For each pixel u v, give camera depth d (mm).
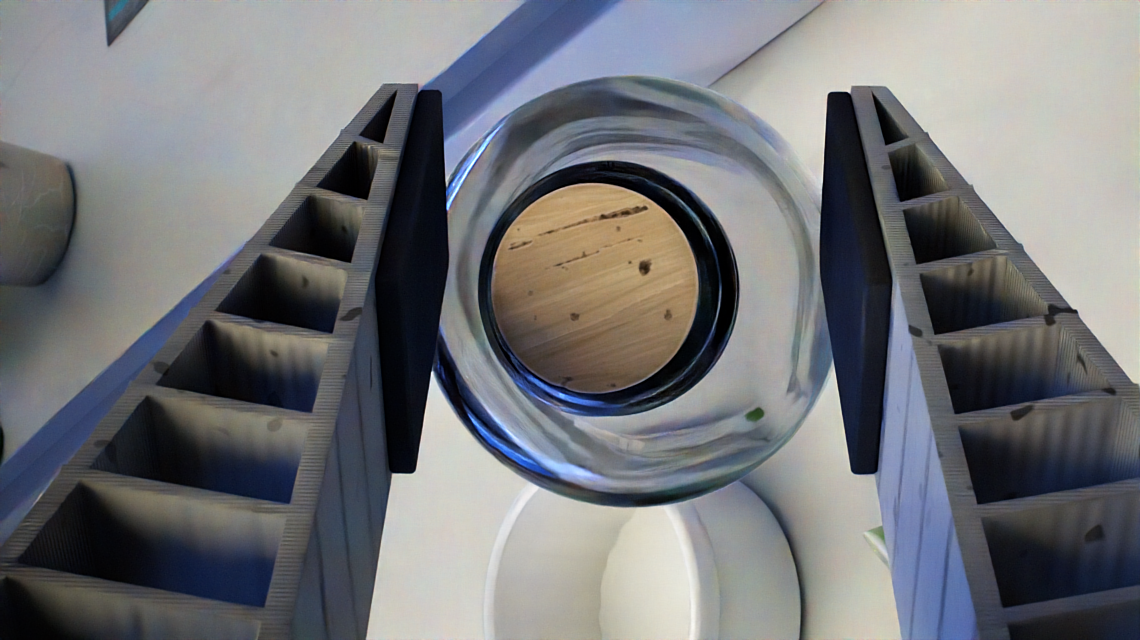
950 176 152
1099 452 126
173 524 112
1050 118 511
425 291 153
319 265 136
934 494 119
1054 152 509
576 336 143
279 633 101
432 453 674
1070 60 509
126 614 103
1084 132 503
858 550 536
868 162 154
